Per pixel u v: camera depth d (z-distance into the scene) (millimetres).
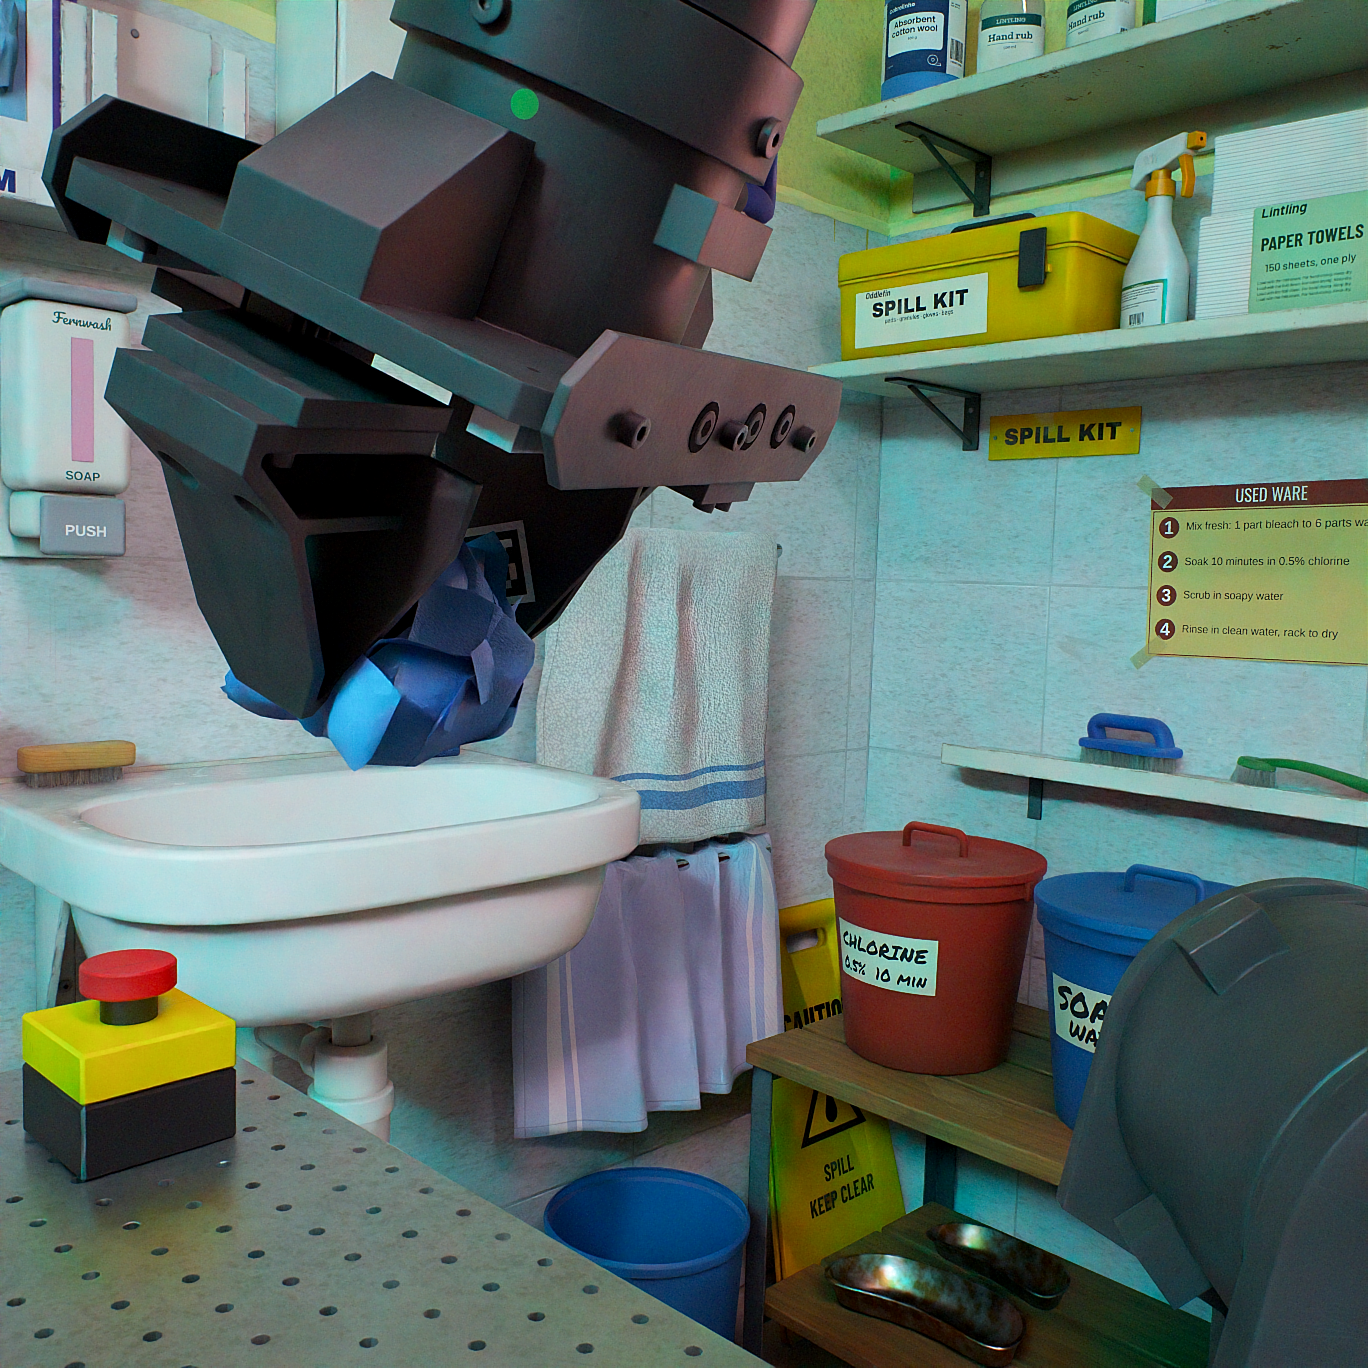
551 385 163
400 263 168
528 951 1088
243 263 170
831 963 1899
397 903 963
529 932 1082
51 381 1057
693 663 1592
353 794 1254
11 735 1140
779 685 1833
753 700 1658
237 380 167
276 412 165
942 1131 1390
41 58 1041
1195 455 1603
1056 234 1497
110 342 1086
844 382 1755
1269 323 1319
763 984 1702
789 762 1861
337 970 962
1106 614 1695
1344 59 1422
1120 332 1434
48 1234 495
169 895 885
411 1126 1464
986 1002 1502
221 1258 483
